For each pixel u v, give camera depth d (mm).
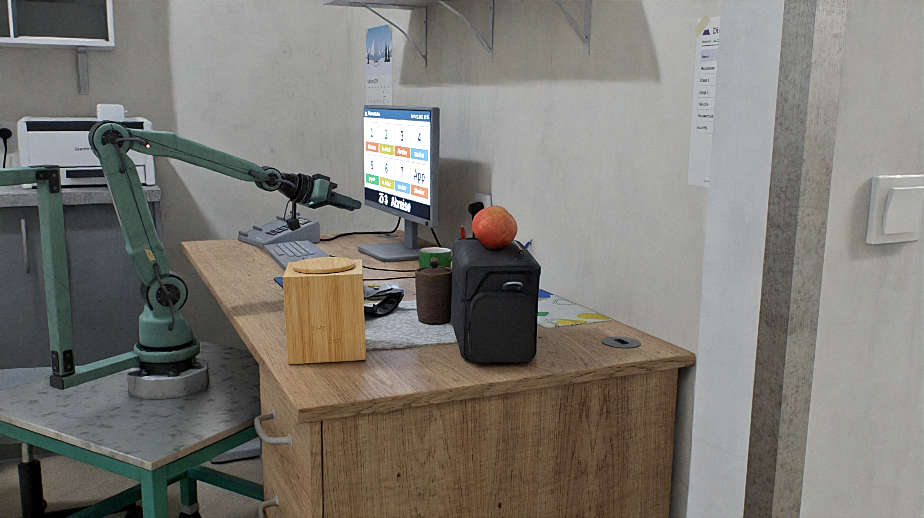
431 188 2254
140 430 1623
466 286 1466
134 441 1571
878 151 974
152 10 3127
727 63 1024
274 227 2710
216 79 3264
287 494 1480
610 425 1528
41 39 2728
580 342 1629
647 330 1707
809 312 971
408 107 2355
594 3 1803
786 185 949
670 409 1581
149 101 3177
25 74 2992
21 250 2625
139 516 2354
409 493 1378
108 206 2707
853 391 1028
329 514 1325
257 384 1891
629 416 1543
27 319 2667
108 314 2765
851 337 1010
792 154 938
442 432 1384
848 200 967
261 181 1872
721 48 1032
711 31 1476
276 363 1476
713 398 1088
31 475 2132
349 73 3453
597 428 1517
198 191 3309
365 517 1352
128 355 1799
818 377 998
